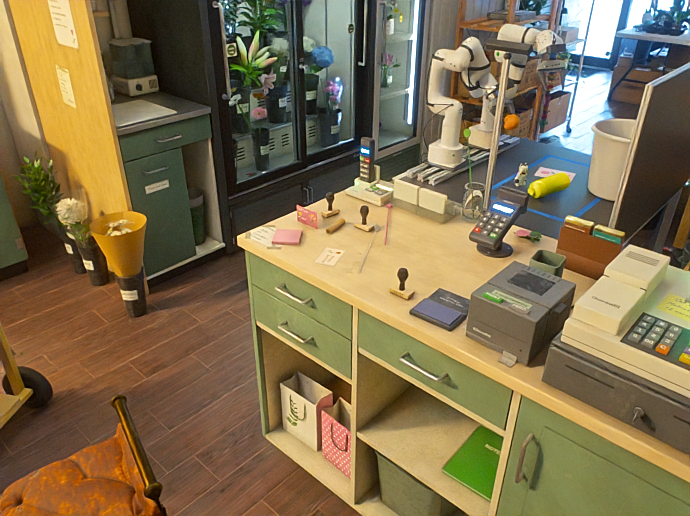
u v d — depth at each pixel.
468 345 1.237
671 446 0.999
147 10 2.987
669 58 6.308
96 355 2.615
